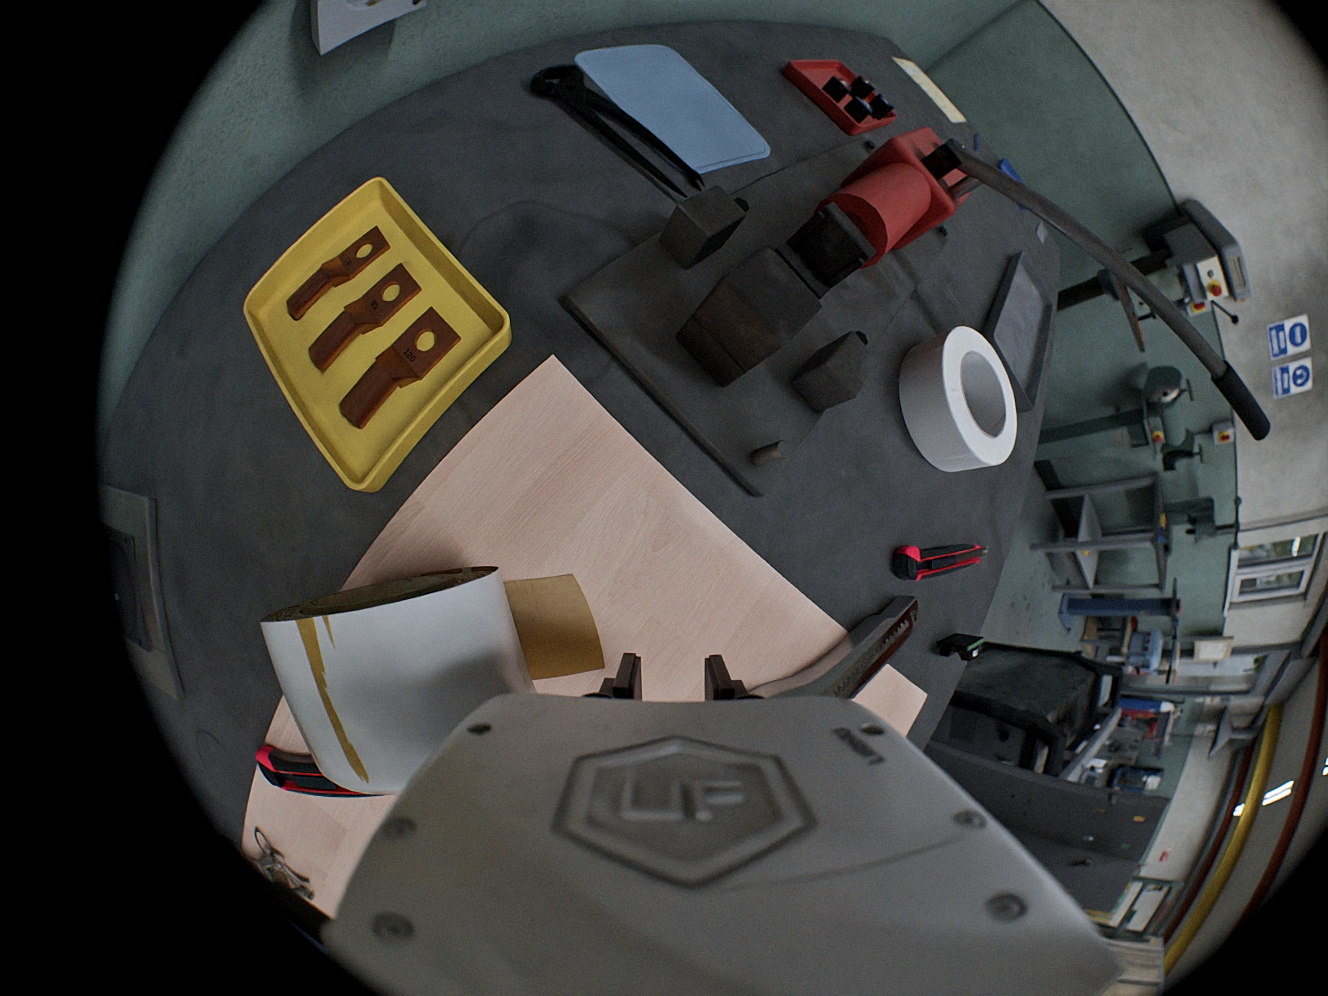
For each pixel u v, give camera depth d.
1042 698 0.747
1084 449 1.737
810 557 0.270
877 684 0.279
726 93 0.315
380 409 0.147
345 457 0.132
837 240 0.232
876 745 0.066
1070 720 0.743
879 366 0.339
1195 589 1.918
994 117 1.135
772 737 0.069
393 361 0.146
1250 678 1.865
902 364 0.353
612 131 0.232
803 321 0.191
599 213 0.232
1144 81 0.606
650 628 0.206
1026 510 2.206
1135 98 0.689
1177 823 2.064
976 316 0.458
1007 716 0.677
